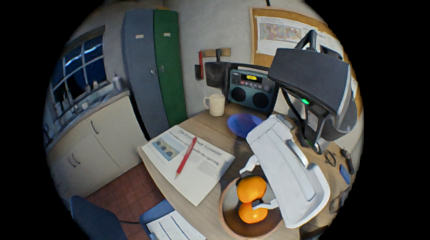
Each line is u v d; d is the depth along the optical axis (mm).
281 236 69
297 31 184
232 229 97
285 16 163
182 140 363
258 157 149
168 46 815
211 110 493
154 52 751
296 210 52
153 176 245
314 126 60
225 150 323
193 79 1065
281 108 556
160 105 1099
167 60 901
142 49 645
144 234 391
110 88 837
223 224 104
